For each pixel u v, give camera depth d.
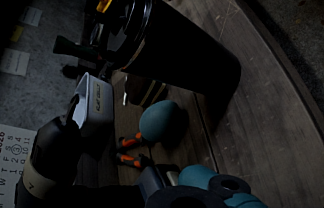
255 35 0.263
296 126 0.200
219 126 0.283
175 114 0.320
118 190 0.268
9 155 0.454
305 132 0.191
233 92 0.276
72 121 0.161
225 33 0.306
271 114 0.226
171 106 0.319
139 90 0.374
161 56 0.194
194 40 0.207
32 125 0.538
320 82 0.829
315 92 0.842
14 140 0.480
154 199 0.066
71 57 0.759
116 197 0.256
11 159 0.452
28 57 0.632
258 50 0.255
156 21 0.175
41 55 0.674
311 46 0.885
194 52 0.210
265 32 0.905
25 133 0.510
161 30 0.180
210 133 0.293
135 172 0.421
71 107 0.151
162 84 0.372
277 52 0.841
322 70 0.828
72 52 0.642
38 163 0.157
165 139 0.334
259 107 0.241
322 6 0.852
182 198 0.067
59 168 0.158
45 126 0.157
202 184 0.148
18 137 0.492
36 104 0.576
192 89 0.258
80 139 0.169
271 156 0.216
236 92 0.272
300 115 0.199
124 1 0.204
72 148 0.159
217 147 0.278
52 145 0.150
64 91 0.665
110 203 0.244
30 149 0.498
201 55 0.217
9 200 0.402
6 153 0.451
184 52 0.204
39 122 0.556
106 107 0.547
